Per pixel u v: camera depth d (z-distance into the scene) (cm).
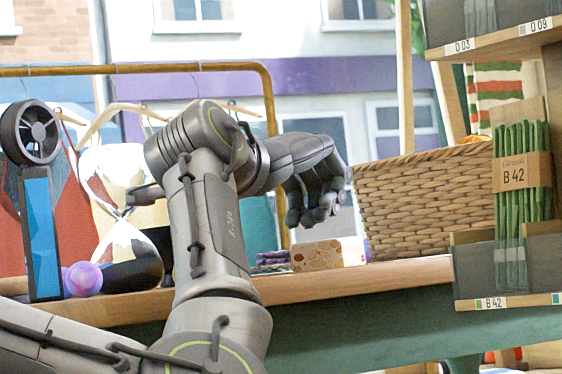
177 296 133.5
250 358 125.0
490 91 393.3
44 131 169.1
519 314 181.2
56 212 311.6
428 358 173.0
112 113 334.4
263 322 131.5
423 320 173.2
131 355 121.5
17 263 324.5
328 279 160.9
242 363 124.0
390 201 205.8
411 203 202.7
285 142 160.5
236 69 349.6
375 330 169.3
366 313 168.9
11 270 326.3
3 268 328.6
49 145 171.1
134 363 121.9
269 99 353.5
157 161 147.9
